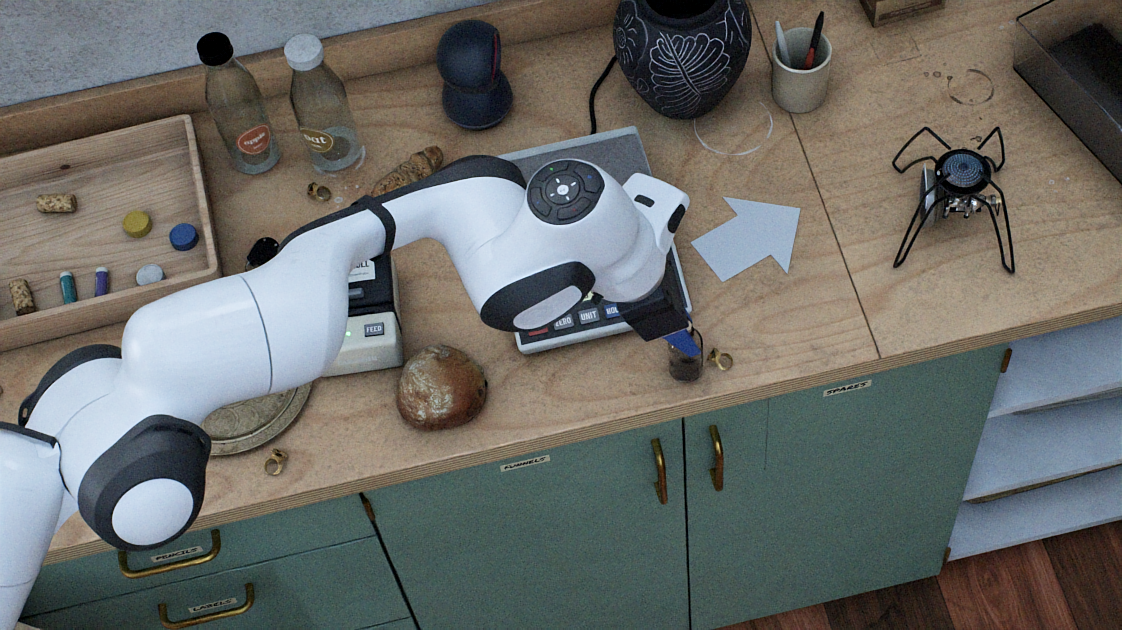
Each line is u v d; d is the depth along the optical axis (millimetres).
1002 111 2095
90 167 2113
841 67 2145
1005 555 2745
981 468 2424
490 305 1545
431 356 1889
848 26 2180
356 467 1890
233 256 2049
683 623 2568
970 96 2110
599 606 2430
